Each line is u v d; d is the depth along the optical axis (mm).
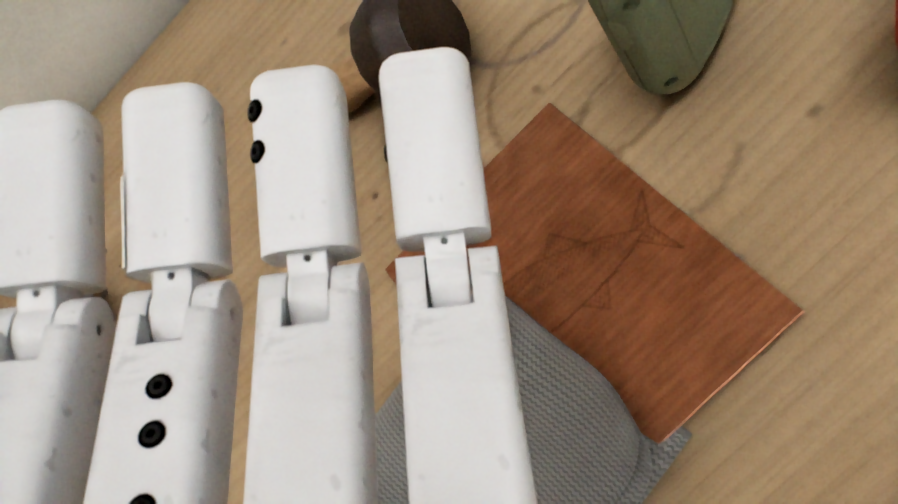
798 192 289
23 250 106
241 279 439
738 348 277
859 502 241
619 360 298
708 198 307
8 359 103
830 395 257
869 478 242
